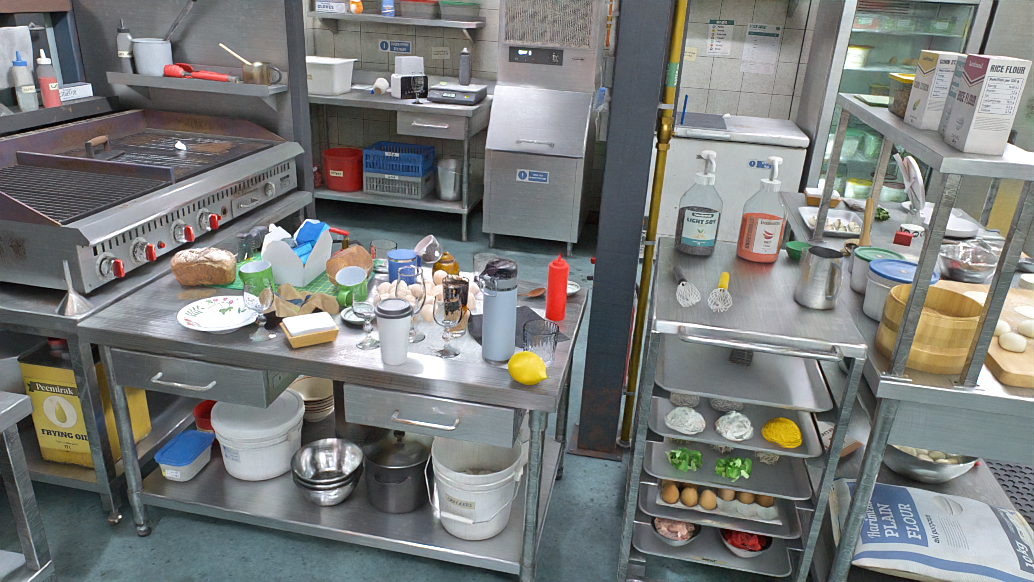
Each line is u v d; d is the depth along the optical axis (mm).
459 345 1835
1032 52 3635
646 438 1701
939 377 1500
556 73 4326
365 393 1723
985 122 1333
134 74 2880
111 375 1903
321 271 2218
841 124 2167
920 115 1590
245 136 2991
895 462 2188
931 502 1926
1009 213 3936
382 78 4669
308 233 2163
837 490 2036
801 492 1731
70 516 2179
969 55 1383
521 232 4492
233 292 2062
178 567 2018
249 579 1992
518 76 4375
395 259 2102
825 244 2287
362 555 2097
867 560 1786
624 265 2331
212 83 2830
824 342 1519
